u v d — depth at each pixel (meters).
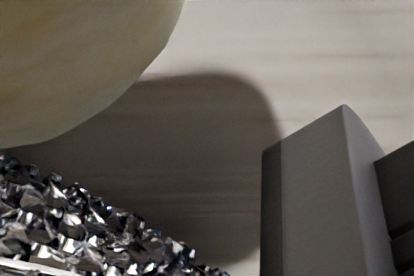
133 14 0.051
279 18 0.083
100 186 0.092
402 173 0.070
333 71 0.086
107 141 0.089
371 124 0.090
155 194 0.093
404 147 0.073
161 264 0.085
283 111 0.088
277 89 0.087
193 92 0.086
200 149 0.090
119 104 0.087
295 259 0.061
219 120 0.089
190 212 0.095
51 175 0.090
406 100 0.089
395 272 0.061
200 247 0.098
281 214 0.067
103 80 0.053
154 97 0.086
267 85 0.087
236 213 0.095
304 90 0.087
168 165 0.091
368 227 0.061
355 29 0.084
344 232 0.060
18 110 0.050
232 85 0.086
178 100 0.087
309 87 0.087
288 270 0.060
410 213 0.065
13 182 0.085
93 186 0.092
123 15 0.050
